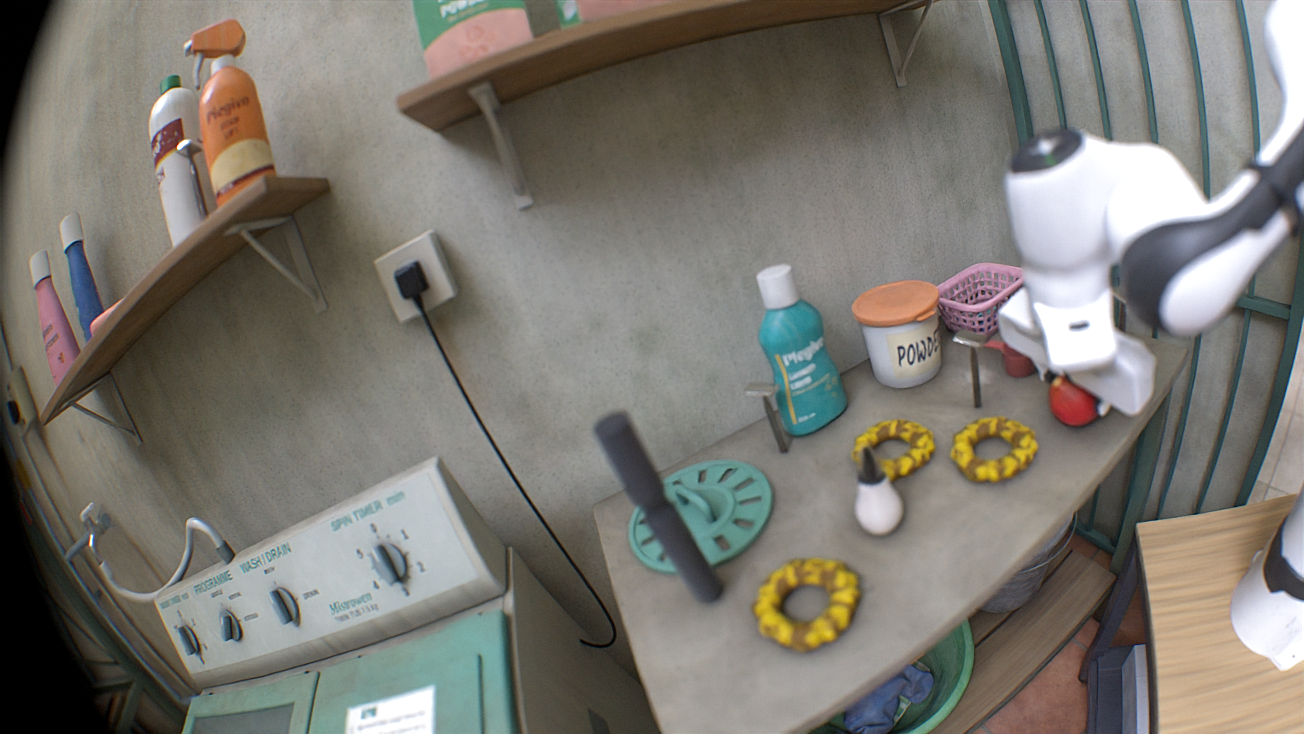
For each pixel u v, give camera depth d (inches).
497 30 16.01
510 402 23.12
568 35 14.93
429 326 18.75
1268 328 20.05
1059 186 12.42
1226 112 18.38
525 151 20.90
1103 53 24.41
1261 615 10.71
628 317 25.17
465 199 20.06
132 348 9.99
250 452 15.68
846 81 27.72
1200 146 21.02
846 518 20.26
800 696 12.97
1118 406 16.11
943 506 19.06
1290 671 8.14
